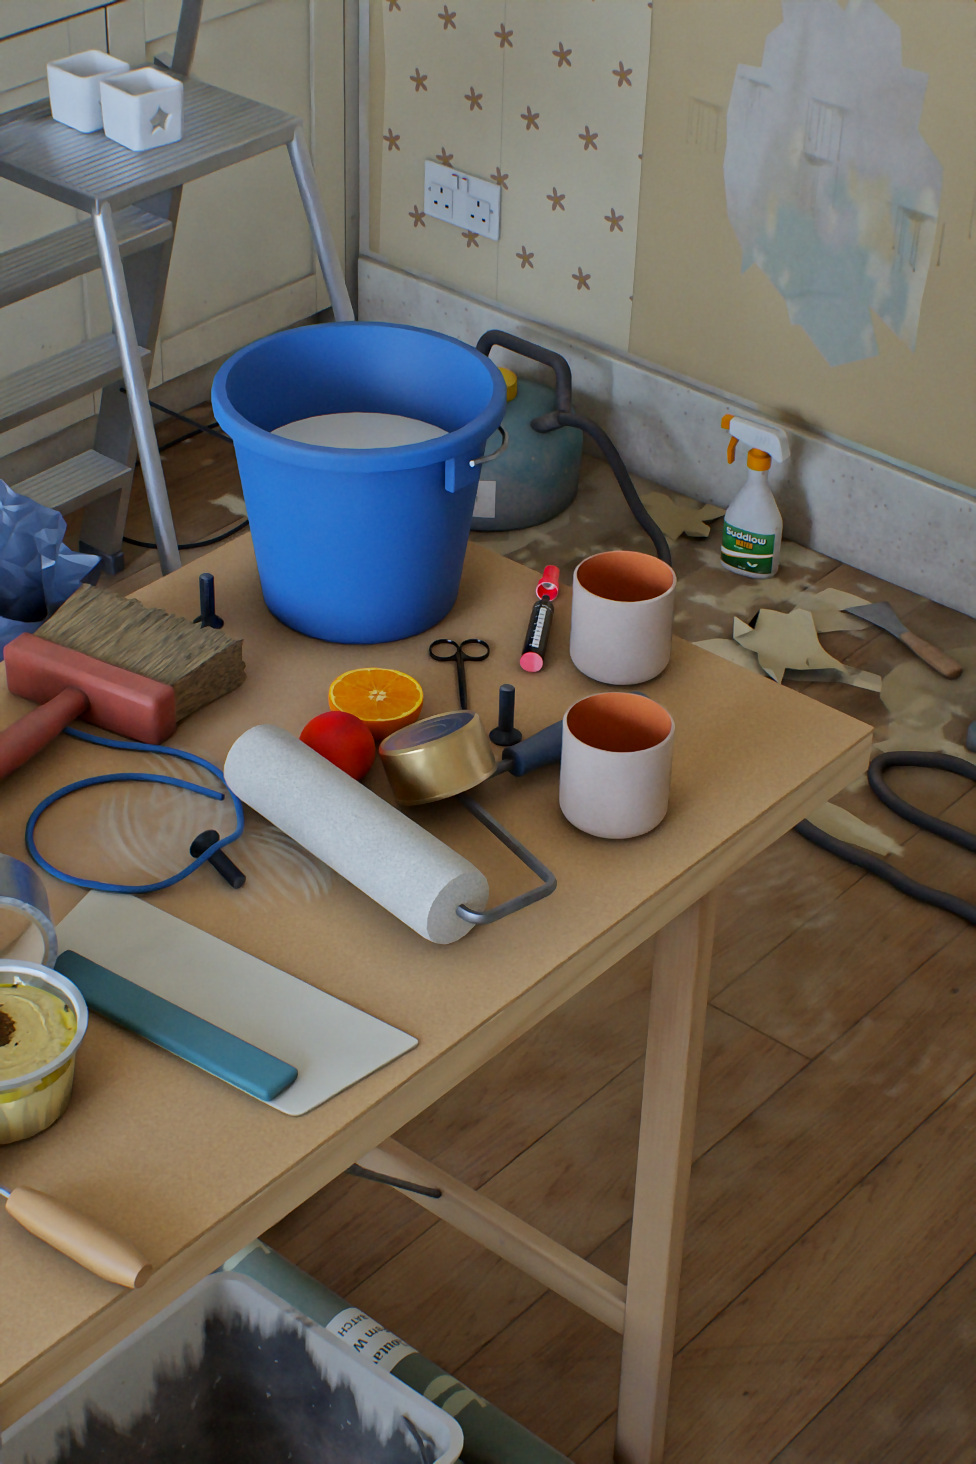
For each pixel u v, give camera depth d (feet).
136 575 11.755
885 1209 8.604
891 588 11.815
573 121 11.983
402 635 6.831
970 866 10.136
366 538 6.577
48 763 6.368
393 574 6.676
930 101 10.680
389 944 5.833
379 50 12.603
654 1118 6.892
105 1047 5.530
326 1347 7.003
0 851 6.076
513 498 12.005
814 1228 8.525
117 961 5.747
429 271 13.023
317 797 5.974
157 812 6.215
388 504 6.515
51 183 8.947
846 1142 8.857
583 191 12.125
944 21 10.476
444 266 12.938
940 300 11.068
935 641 11.461
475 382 6.829
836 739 6.534
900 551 11.726
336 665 6.754
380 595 6.712
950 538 11.507
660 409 12.319
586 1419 7.849
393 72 12.601
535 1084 9.057
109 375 10.609
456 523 6.714
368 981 5.727
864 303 11.341
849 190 11.138
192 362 12.651
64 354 10.686
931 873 10.093
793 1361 8.057
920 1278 8.355
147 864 6.050
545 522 12.221
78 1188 5.187
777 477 12.019
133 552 11.912
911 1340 8.142
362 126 12.905
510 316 12.735
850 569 11.943
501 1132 8.857
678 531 12.142
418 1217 8.521
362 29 12.622
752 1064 9.168
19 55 11.054
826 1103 9.013
